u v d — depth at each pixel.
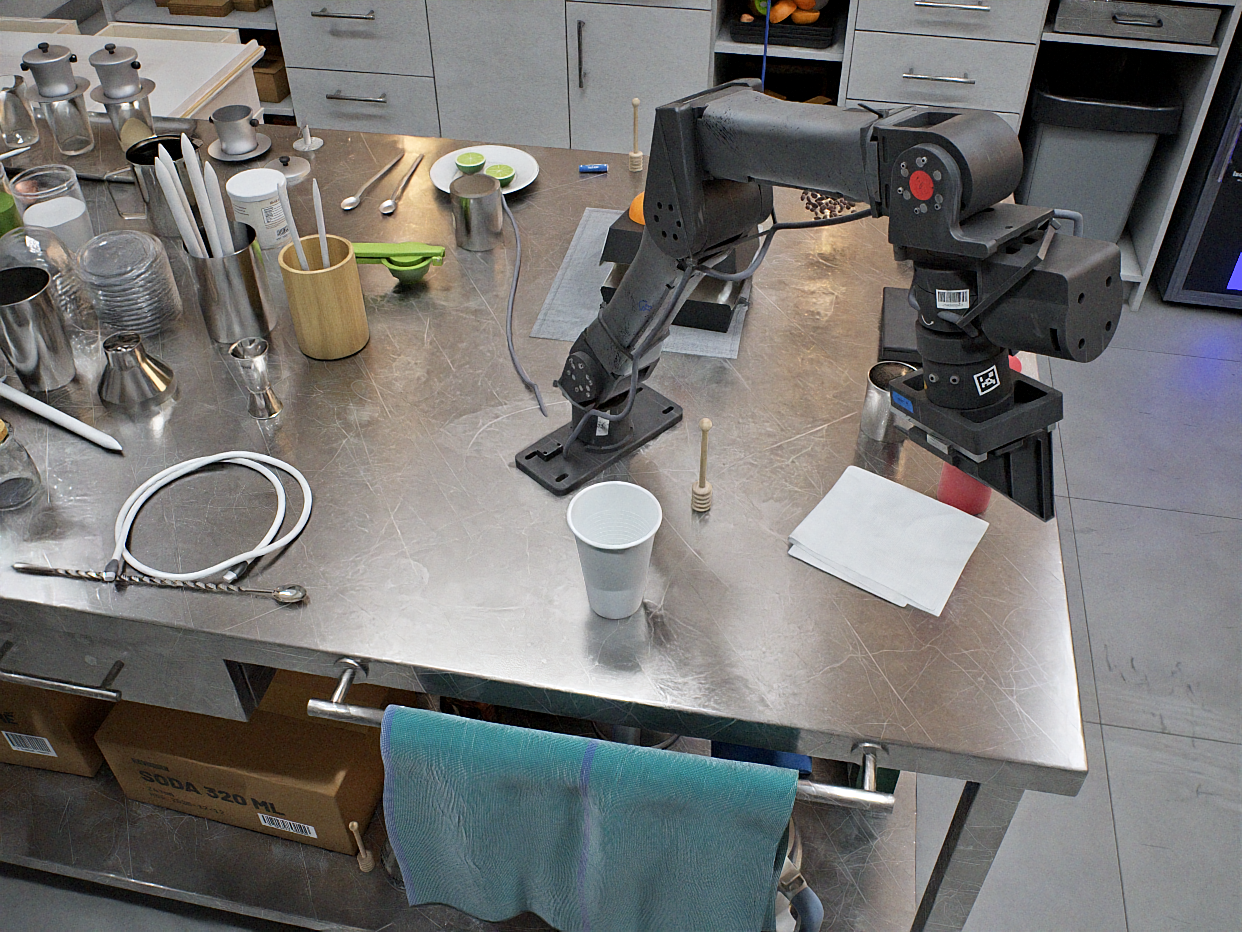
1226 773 1.892
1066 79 2.963
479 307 1.392
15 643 1.135
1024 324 0.654
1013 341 0.671
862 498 1.123
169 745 1.481
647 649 0.989
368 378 1.284
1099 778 1.888
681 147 0.815
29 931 1.688
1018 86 2.615
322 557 1.073
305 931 1.693
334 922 1.458
